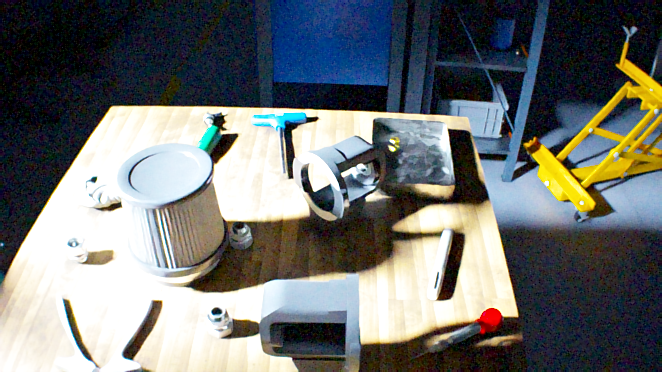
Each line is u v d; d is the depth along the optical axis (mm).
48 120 2700
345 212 758
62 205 870
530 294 1843
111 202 863
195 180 672
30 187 2286
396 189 887
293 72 2160
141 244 689
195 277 734
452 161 927
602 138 2659
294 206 877
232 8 4005
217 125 1065
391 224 846
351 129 1057
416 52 1969
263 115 1060
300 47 2091
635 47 3739
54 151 2512
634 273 1903
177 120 1081
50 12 2950
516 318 699
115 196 853
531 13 4114
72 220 841
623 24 4144
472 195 903
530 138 2634
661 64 3204
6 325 663
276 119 1049
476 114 2272
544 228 2114
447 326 692
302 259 786
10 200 2210
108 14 3433
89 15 3316
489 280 754
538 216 2172
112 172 881
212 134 990
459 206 881
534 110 2856
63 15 3313
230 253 793
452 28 2298
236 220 849
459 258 789
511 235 2083
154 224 659
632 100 3022
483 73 2549
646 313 1742
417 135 1040
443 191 881
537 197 2269
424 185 877
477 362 646
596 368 1578
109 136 1036
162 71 3167
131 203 643
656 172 2432
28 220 2110
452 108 2267
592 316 1751
